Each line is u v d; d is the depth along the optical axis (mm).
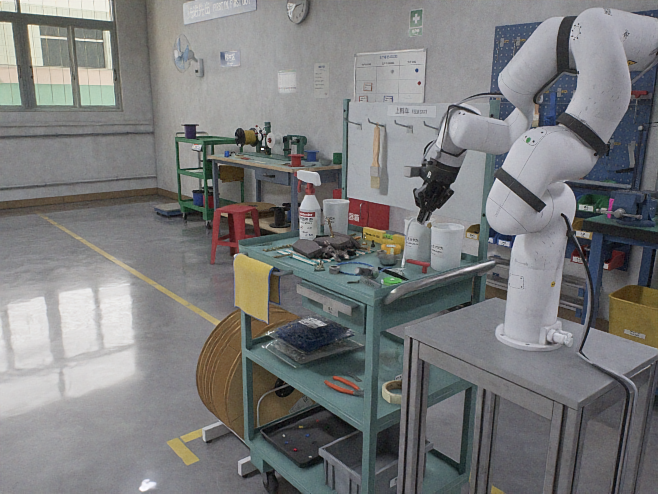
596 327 3382
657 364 1069
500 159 3697
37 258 4832
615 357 1039
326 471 1722
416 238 1632
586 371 983
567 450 912
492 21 3615
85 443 2259
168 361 2970
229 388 1974
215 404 2082
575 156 920
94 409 2506
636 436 1096
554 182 957
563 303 3343
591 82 887
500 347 1076
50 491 1982
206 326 3432
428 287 1466
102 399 2589
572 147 915
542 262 1031
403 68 4231
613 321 2633
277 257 1670
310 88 5122
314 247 1671
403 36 4197
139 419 2432
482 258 1604
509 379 980
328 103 4963
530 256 1038
